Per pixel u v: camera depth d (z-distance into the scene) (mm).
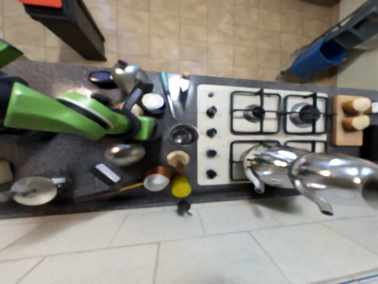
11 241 232
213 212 327
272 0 1419
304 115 441
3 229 264
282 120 457
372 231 257
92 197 276
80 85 357
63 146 355
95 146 368
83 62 1142
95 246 221
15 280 167
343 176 178
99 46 1071
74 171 361
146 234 249
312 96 455
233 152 430
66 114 89
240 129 432
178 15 1261
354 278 169
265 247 218
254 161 323
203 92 407
